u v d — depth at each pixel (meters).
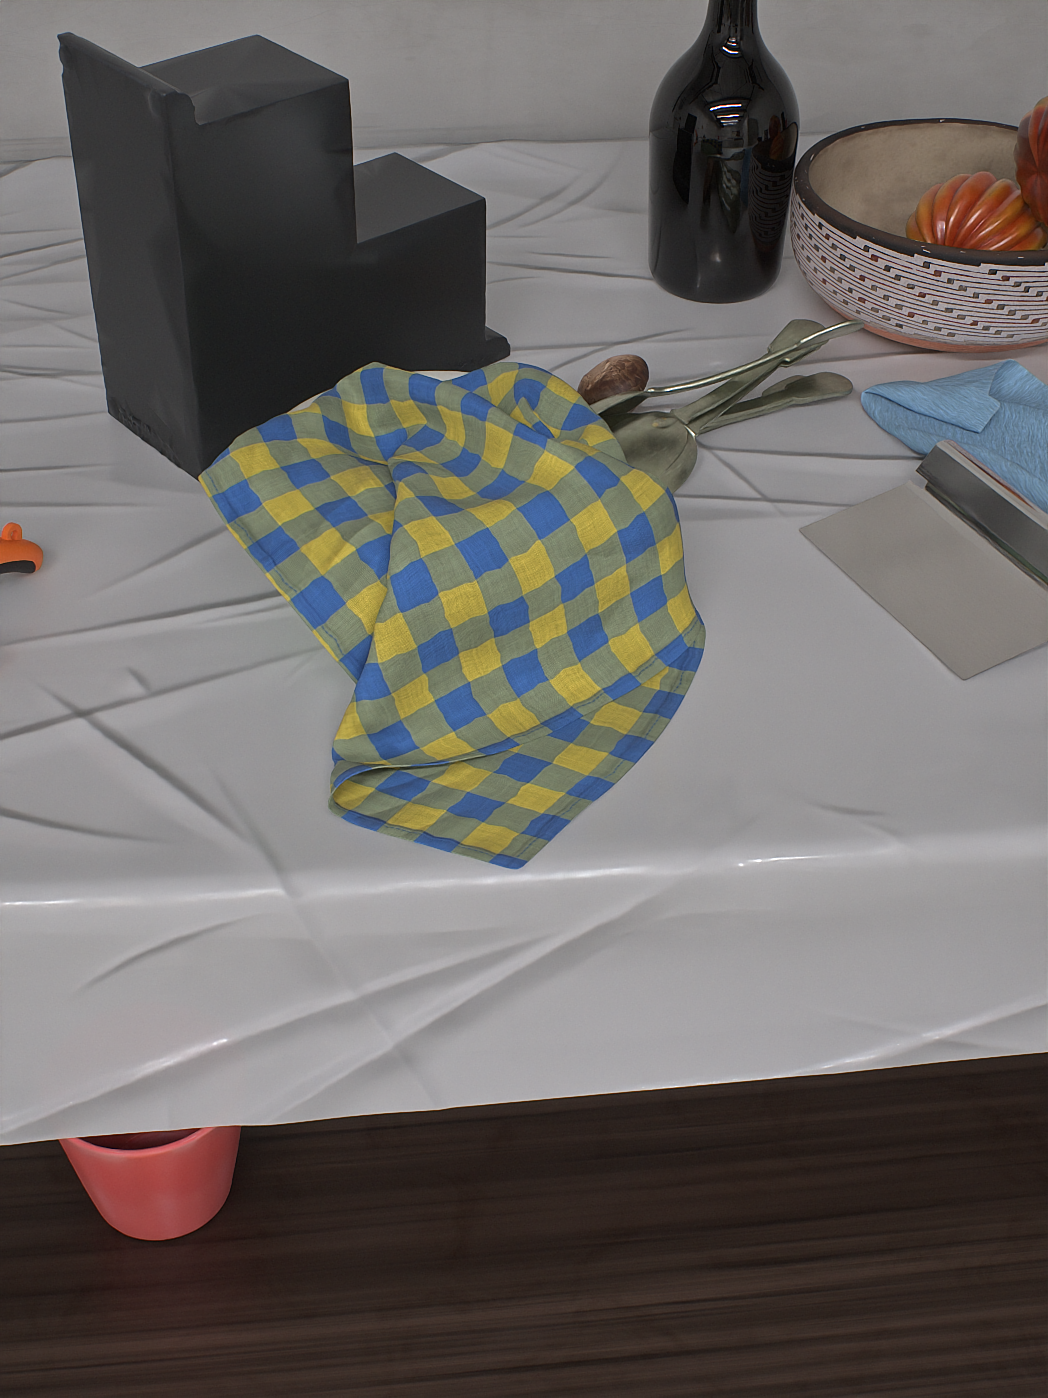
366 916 0.795
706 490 1.054
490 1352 0.961
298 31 1.361
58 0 1.327
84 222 1.032
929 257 1.095
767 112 1.155
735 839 0.807
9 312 1.221
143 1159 0.943
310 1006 0.830
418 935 0.808
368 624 0.858
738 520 1.028
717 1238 1.017
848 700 0.905
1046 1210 1.031
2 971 0.791
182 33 1.352
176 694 0.904
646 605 0.917
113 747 0.872
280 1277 0.995
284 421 0.932
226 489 0.897
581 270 1.274
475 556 0.850
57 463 1.073
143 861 0.794
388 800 0.836
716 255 1.206
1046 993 0.881
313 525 0.876
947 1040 0.886
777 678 0.918
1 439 1.094
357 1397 0.940
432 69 1.390
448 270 1.099
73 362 1.167
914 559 0.989
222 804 0.836
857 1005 0.872
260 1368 0.952
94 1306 0.980
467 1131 1.073
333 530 0.872
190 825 0.821
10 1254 1.004
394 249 1.062
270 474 0.903
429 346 1.120
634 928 0.823
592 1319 0.976
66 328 1.202
